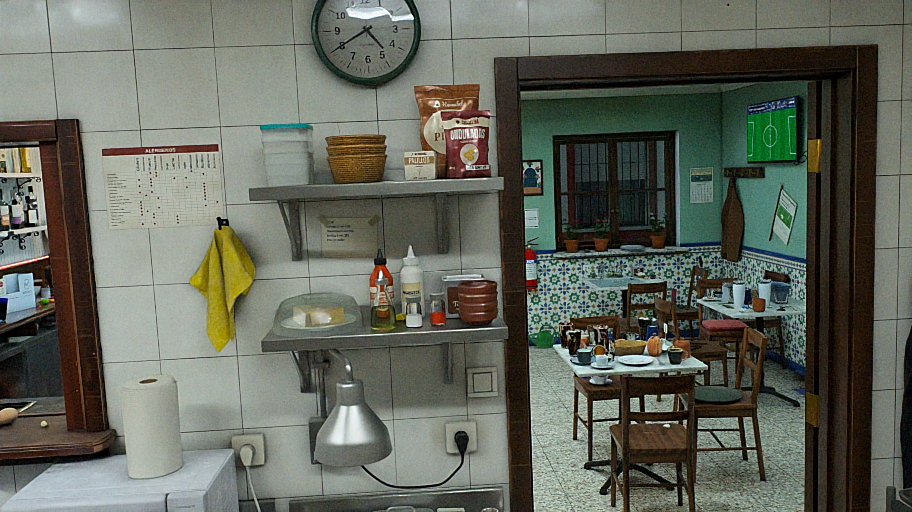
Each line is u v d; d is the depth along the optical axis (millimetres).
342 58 2021
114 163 2029
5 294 5117
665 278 8120
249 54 2023
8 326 4601
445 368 2138
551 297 8067
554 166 8042
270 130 1829
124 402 1886
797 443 5025
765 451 4912
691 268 8126
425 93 1990
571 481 4574
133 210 2046
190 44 2011
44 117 2008
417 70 2054
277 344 1857
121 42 2000
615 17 2071
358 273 2102
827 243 2265
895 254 2189
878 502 2267
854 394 2211
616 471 4184
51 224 2049
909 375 2136
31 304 5191
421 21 2041
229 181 2054
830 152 2228
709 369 6340
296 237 2075
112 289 2066
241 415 2124
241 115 2038
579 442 5214
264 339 1862
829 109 2220
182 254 2067
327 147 1869
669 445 3834
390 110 2060
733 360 7170
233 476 2067
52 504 1782
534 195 7928
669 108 7931
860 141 2133
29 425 2166
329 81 2043
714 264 8137
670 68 2080
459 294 1915
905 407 2176
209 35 2012
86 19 1989
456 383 2151
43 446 1998
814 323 2390
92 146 2023
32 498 1810
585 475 4653
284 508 2159
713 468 4676
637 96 7898
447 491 2164
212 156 2044
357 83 2013
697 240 8097
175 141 2035
